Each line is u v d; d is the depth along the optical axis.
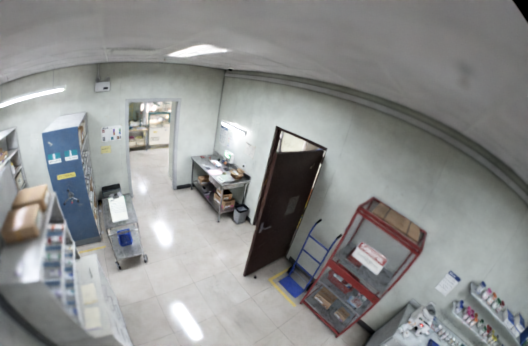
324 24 0.521
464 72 0.272
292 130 2.920
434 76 0.488
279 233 2.934
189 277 2.770
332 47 0.774
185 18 0.662
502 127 0.343
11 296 0.429
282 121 3.037
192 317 2.221
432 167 1.484
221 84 4.083
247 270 2.930
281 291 2.839
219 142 4.624
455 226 1.311
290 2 0.415
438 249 1.482
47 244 1.004
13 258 0.549
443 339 1.152
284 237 3.118
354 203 2.334
